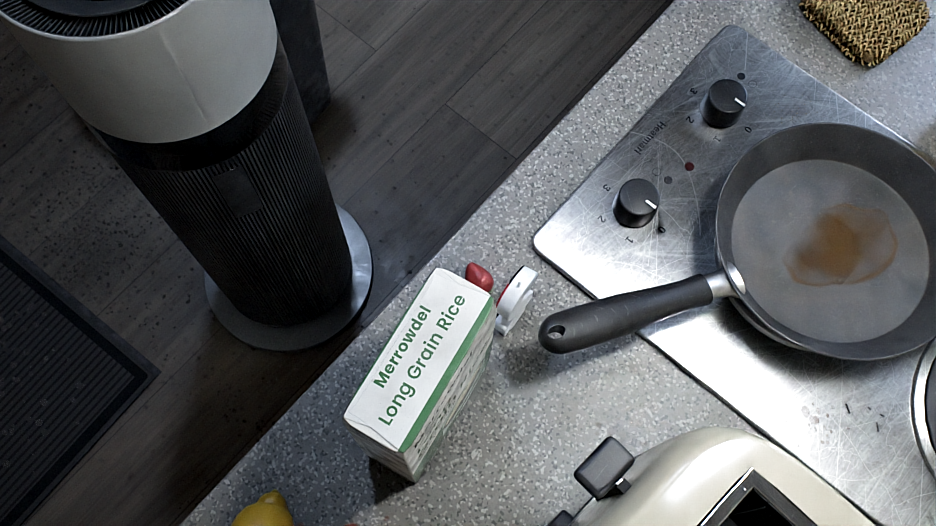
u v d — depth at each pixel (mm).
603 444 532
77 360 1640
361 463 688
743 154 724
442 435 660
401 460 551
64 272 1705
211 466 1581
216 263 1311
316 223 1329
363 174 1772
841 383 702
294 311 1545
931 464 677
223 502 679
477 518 674
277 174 1114
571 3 1907
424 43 1874
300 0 1461
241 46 878
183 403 1619
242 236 1207
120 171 1776
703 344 713
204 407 1617
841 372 705
